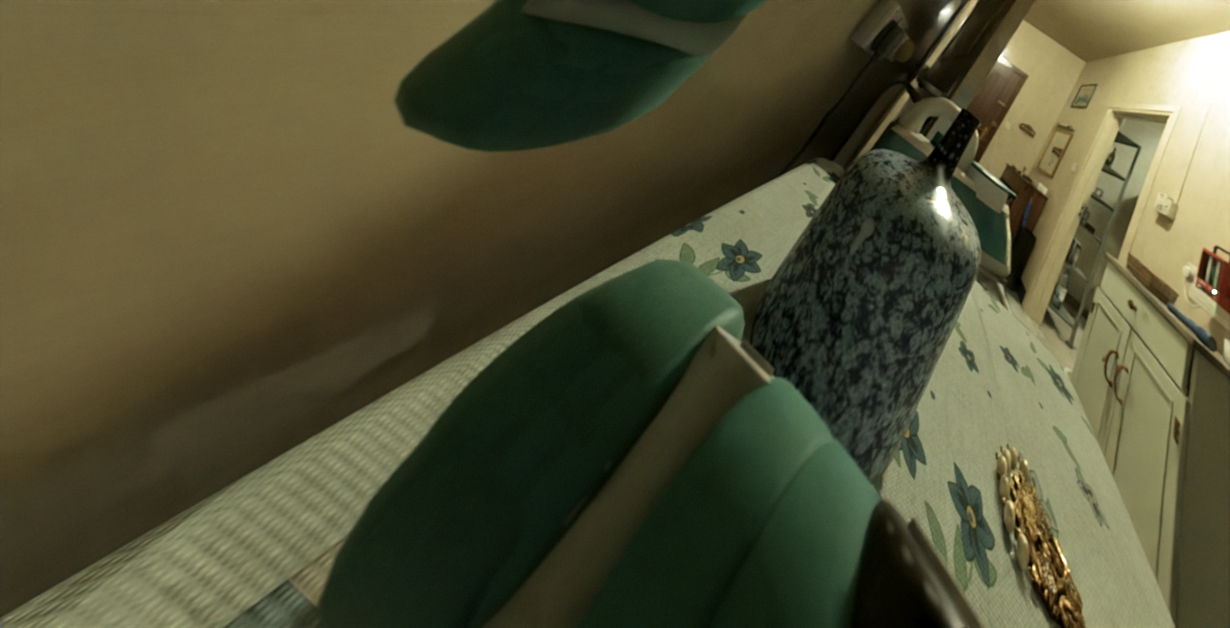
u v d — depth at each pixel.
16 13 0.095
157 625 0.084
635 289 0.051
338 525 0.093
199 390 0.159
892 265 0.141
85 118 0.106
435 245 0.178
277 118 0.121
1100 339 1.623
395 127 0.138
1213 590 1.147
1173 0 2.719
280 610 0.086
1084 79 4.694
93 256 0.122
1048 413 0.256
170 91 0.109
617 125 0.051
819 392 0.129
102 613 0.084
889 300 0.138
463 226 0.181
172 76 0.107
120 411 0.150
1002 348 0.277
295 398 0.186
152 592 0.085
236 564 0.088
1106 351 1.569
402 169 0.148
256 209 0.132
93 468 0.157
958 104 0.607
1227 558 1.166
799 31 0.318
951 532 0.153
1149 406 1.330
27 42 0.097
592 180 0.221
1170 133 2.487
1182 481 1.192
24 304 0.122
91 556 0.177
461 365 0.112
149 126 0.111
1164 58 3.185
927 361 0.145
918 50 1.117
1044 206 3.539
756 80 0.304
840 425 0.129
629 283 0.052
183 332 0.144
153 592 0.086
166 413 0.158
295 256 0.147
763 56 0.290
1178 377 1.288
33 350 0.129
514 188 0.185
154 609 0.085
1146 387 1.363
